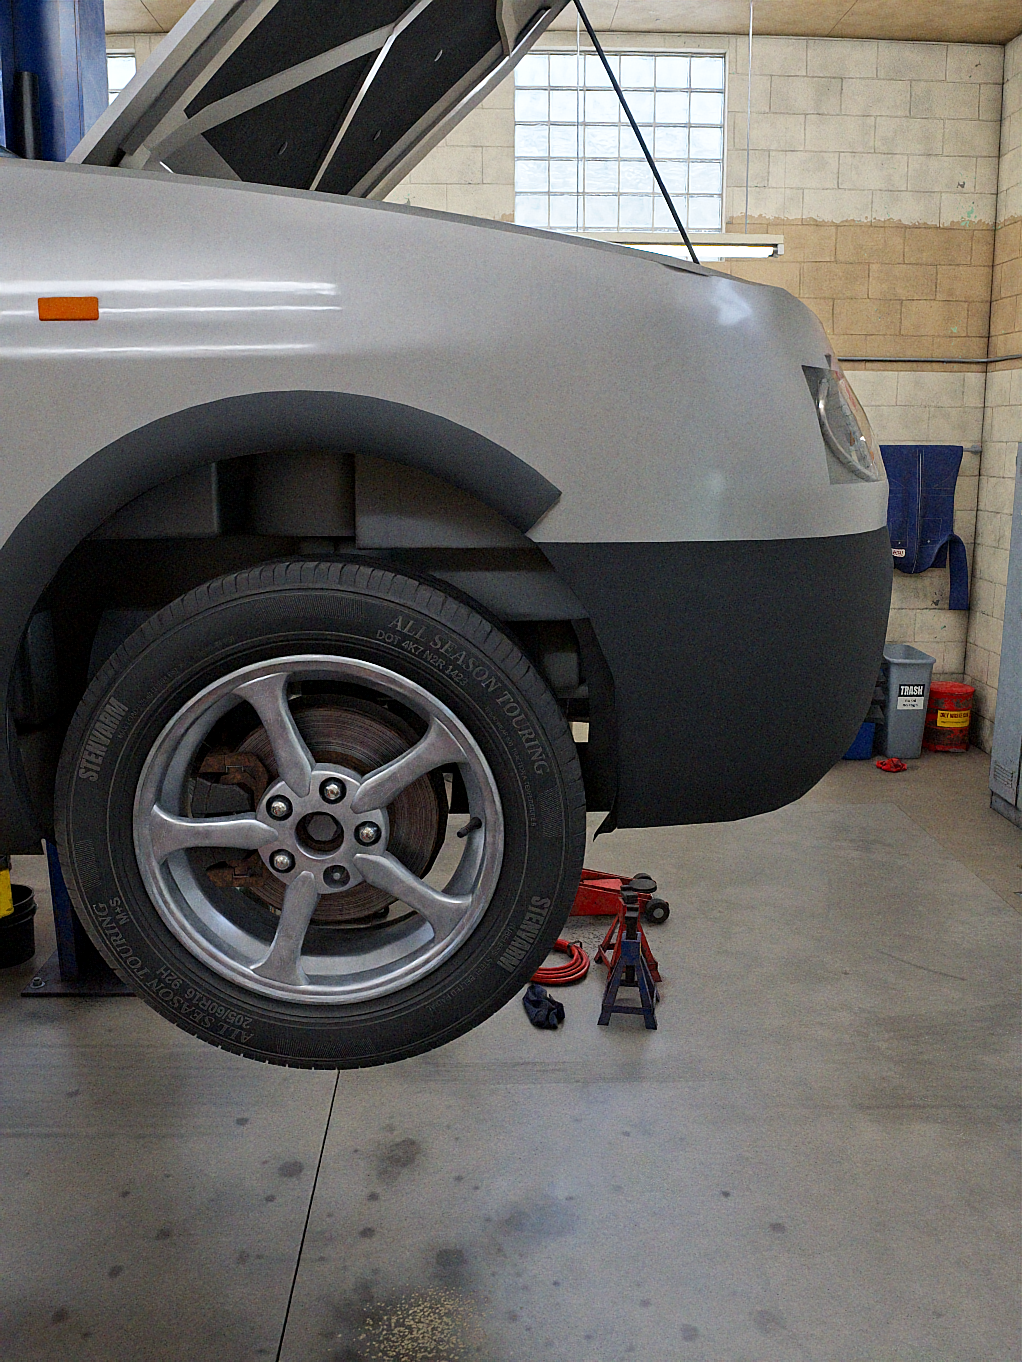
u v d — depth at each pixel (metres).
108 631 1.650
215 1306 2.281
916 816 5.344
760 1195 2.634
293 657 1.236
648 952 3.721
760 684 1.296
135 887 1.290
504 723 1.253
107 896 1.281
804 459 1.257
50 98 3.301
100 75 3.243
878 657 1.485
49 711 1.416
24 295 1.147
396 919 1.487
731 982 3.708
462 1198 2.634
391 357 1.170
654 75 6.011
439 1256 2.438
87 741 1.243
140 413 1.163
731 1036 3.365
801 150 6.045
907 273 6.203
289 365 1.163
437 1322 2.245
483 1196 2.641
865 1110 2.972
